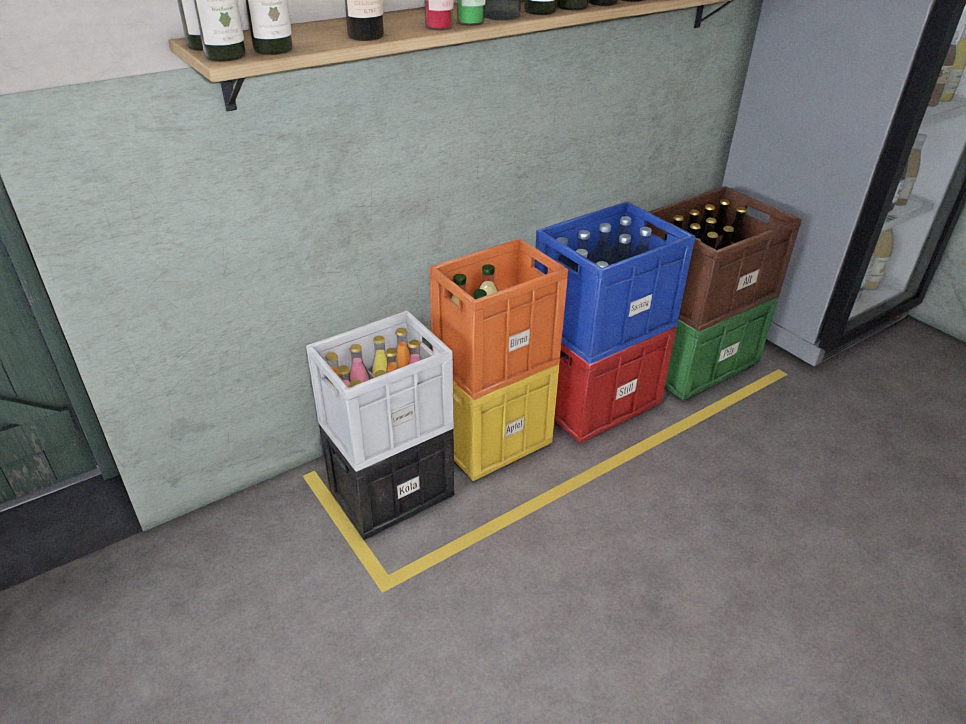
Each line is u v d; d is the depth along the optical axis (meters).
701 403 2.557
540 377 2.161
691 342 2.422
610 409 2.388
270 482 2.232
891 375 2.698
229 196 1.728
